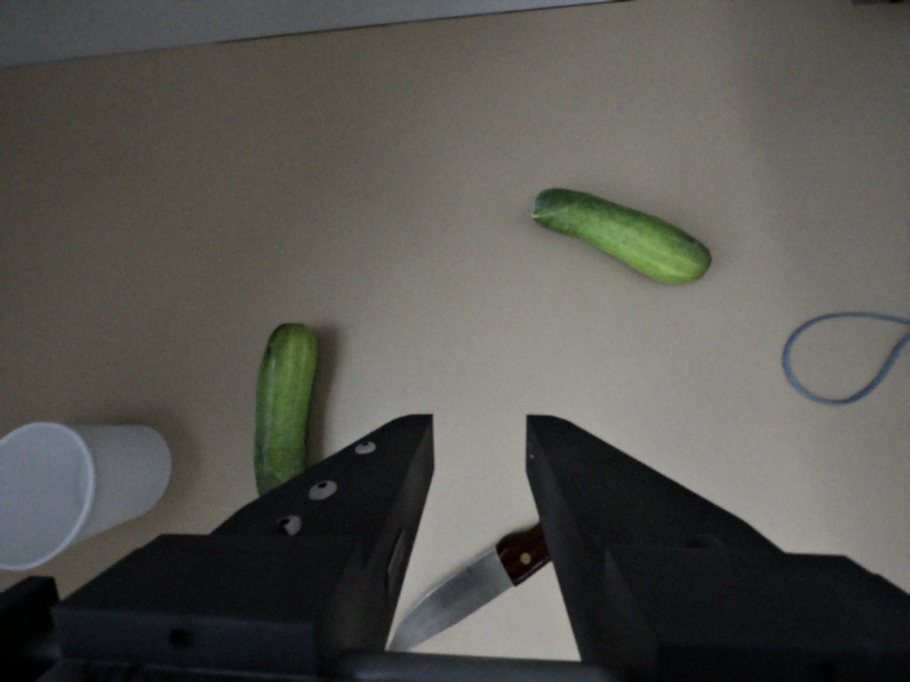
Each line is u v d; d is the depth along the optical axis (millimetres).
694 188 294
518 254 295
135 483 250
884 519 235
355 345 290
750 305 271
